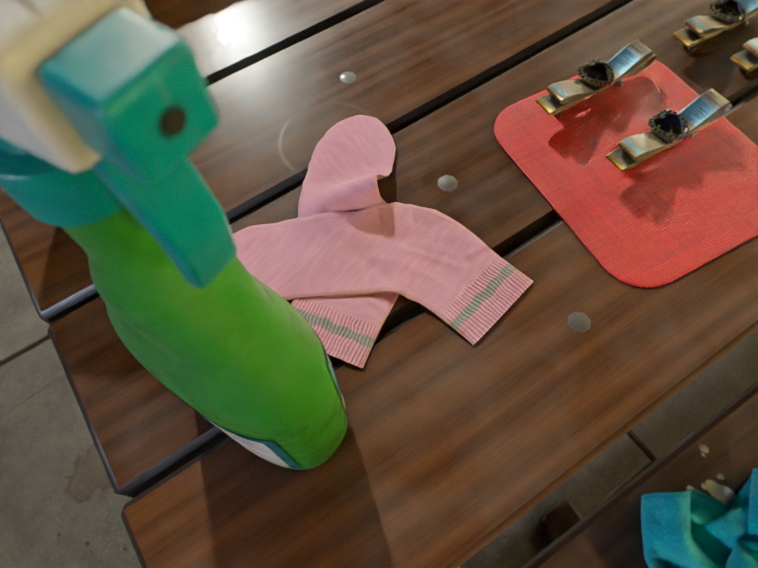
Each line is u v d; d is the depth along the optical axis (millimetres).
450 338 333
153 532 290
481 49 448
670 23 453
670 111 381
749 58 405
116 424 317
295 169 399
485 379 320
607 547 552
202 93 76
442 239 363
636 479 594
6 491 1037
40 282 364
